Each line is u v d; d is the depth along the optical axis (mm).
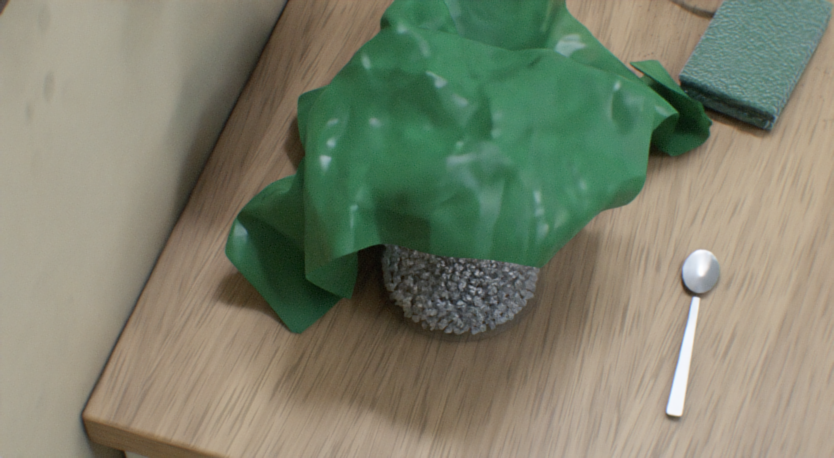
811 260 1176
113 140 1076
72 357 1098
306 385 1135
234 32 1230
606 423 1114
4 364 1005
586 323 1154
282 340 1154
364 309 1165
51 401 1082
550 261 1181
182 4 1127
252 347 1151
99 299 1117
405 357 1144
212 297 1173
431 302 1156
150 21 1085
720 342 1144
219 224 1205
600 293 1166
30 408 1054
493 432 1113
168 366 1145
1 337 992
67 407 1109
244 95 1265
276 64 1279
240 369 1142
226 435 1117
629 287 1168
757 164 1220
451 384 1132
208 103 1216
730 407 1117
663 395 1124
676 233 1191
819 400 1118
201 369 1143
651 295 1165
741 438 1105
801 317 1152
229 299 1172
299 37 1293
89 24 1002
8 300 990
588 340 1147
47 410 1080
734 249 1182
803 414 1113
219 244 1196
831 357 1135
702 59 1243
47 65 964
